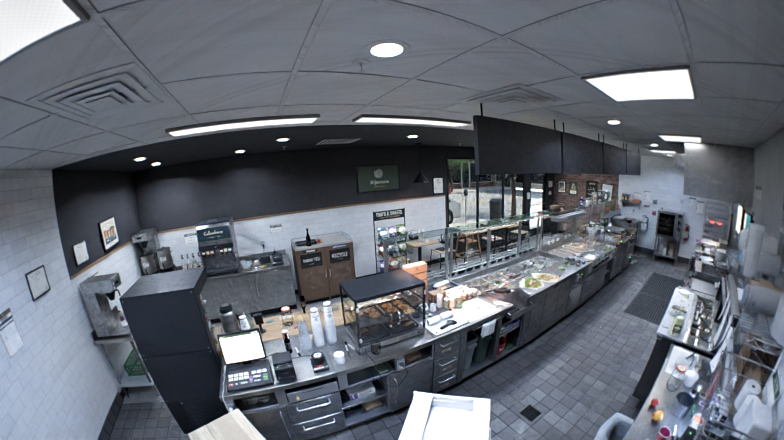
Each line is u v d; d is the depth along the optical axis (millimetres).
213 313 3957
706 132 1320
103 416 1480
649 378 1510
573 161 2507
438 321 2477
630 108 1394
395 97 1734
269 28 679
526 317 2884
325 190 5175
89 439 1091
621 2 385
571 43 728
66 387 1114
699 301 1627
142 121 1247
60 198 1569
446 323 2432
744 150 1178
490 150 1926
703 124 1142
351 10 646
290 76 1149
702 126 1196
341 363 1978
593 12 488
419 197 6062
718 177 1642
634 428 841
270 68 1014
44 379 867
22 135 546
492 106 1951
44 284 1200
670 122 1440
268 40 759
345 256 4936
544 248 4378
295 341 2300
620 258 4383
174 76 827
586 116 1947
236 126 1948
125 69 603
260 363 1880
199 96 1151
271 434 1774
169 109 1205
